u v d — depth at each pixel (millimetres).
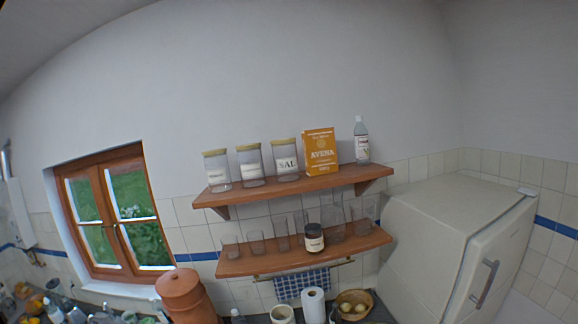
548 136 470
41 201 693
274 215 951
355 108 938
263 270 720
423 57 958
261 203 934
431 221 615
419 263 682
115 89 741
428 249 630
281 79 870
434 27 944
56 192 800
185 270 795
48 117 651
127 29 698
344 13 861
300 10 830
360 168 819
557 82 352
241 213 926
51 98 638
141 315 893
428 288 611
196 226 902
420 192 854
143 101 781
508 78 648
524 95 574
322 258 749
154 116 802
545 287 386
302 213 970
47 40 434
